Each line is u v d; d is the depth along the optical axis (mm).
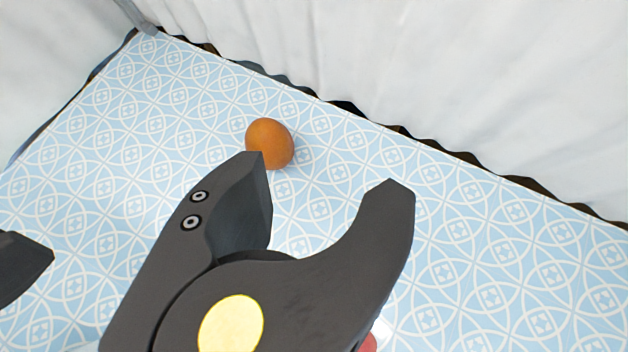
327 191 567
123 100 666
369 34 426
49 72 611
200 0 536
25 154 624
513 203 544
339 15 412
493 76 382
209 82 675
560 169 495
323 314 72
